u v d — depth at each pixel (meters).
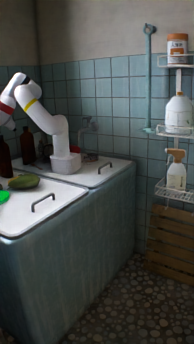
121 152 1.444
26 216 0.862
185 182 1.195
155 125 1.276
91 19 1.293
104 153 1.515
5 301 0.912
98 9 1.251
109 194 1.183
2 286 0.876
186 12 1.020
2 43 1.343
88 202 1.036
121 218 1.335
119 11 1.192
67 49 1.442
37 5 1.464
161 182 1.353
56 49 1.487
